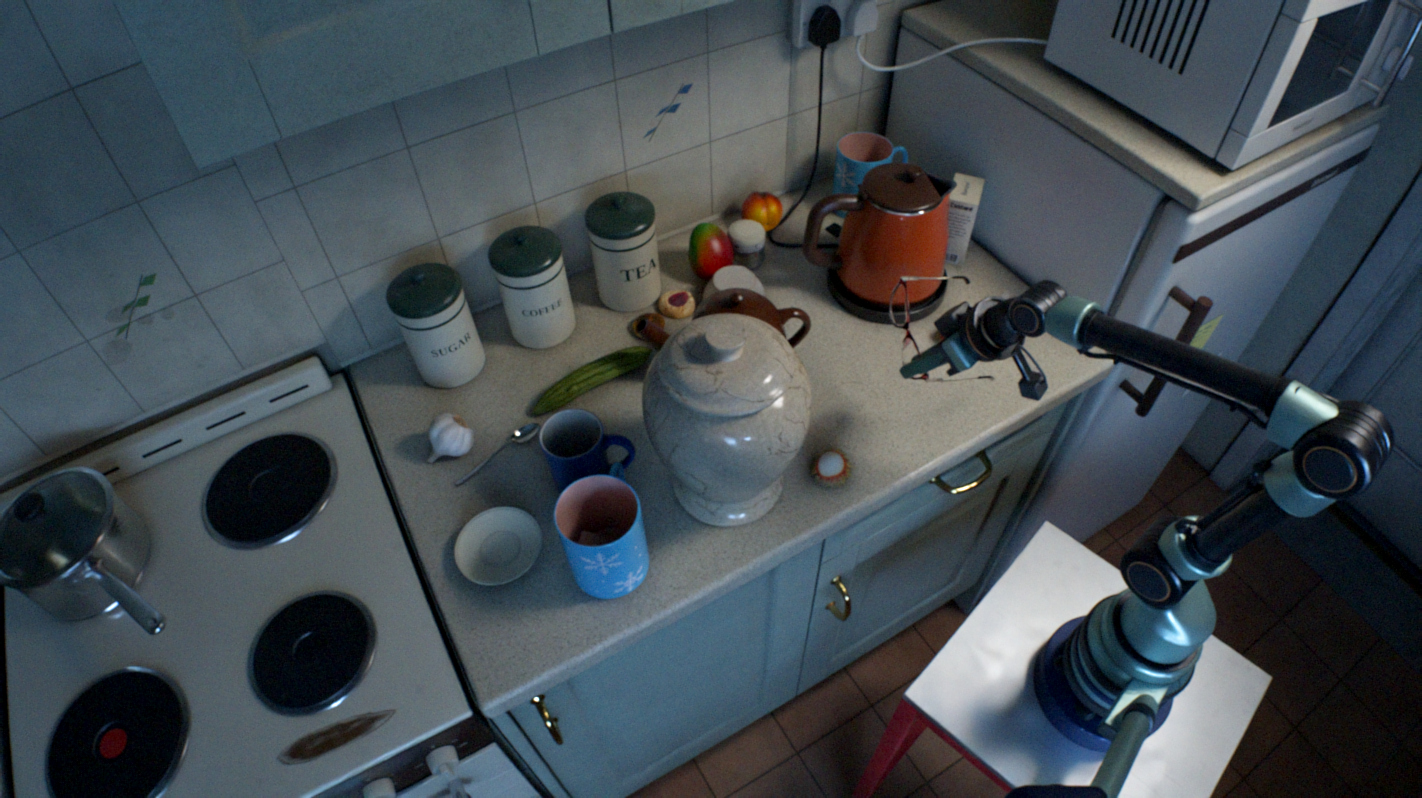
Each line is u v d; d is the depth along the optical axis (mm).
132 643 904
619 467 936
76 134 777
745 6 1124
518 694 870
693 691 1266
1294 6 786
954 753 1667
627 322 1225
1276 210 1099
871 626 1545
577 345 1197
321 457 1072
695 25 1104
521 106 1053
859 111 1387
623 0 710
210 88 575
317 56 604
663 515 1006
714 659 1214
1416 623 1793
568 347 1195
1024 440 1276
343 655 890
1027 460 1354
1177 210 976
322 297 1087
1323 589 1867
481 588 945
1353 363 1864
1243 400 630
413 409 1125
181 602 941
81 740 817
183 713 846
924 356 952
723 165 1313
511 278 1086
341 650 894
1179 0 904
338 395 1154
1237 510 688
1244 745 1638
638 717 1219
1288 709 1681
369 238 1066
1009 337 813
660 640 1063
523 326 1159
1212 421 2031
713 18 1111
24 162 762
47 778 789
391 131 981
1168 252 1012
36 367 916
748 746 1691
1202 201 941
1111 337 715
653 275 1213
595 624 914
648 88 1137
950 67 1222
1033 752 971
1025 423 1121
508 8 661
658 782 1646
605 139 1160
